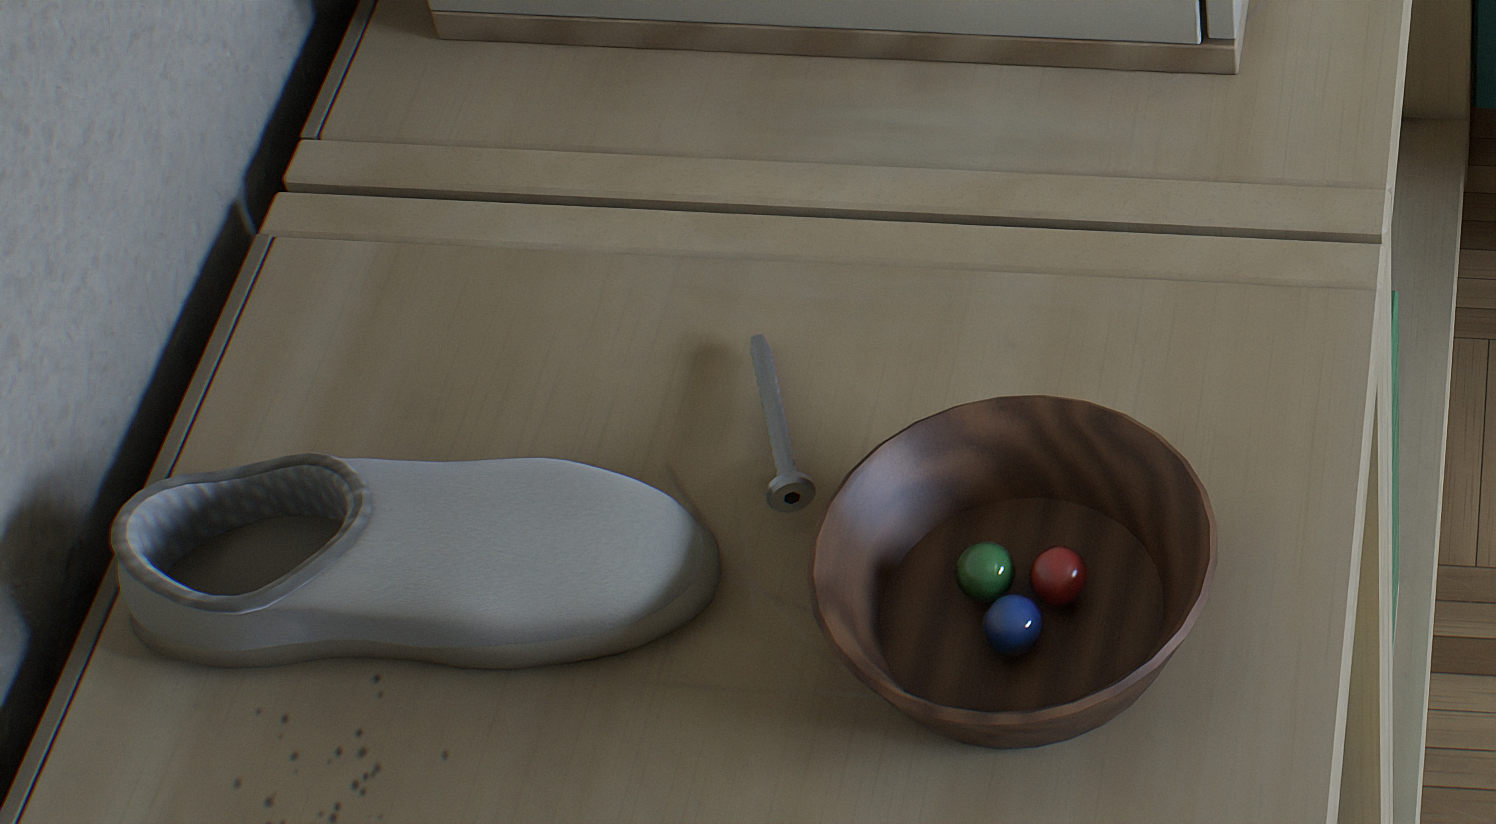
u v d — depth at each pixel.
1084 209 0.912
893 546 0.812
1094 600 0.805
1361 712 1.038
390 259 0.899
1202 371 0.868
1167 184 0.920
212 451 0.849
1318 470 0.843
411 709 0.789
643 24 0.953
